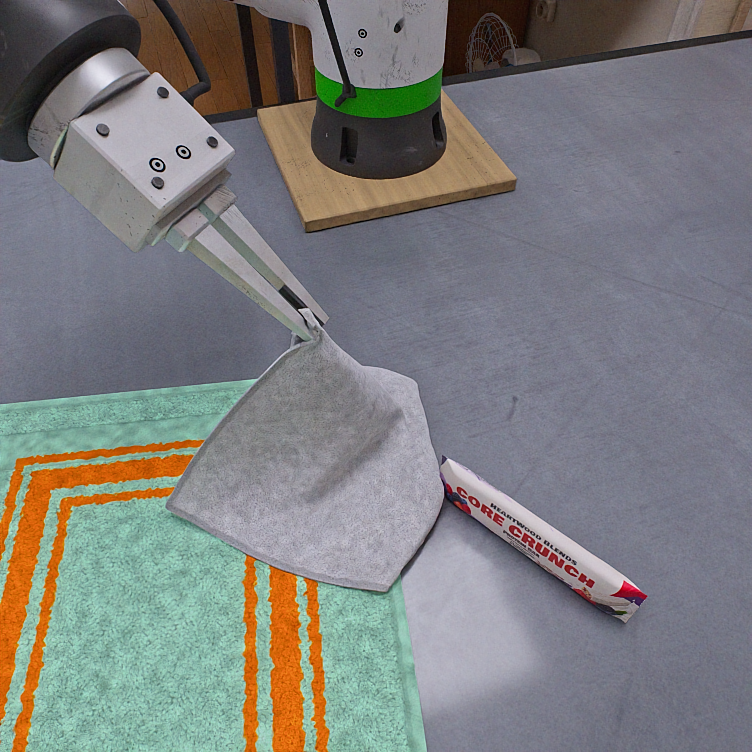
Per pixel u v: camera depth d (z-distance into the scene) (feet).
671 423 1.658
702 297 1.962
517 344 1.834
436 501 1.440
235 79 7.821
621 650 1.294
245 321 1.889
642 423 1.657
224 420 1.345
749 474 1.560
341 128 2.195
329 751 1.166
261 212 2.230
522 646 1.300
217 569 1.388
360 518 1.448
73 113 0.991
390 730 1.188
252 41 5.951
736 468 1.571
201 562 1.398
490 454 1.595
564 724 1.208
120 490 1.511
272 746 1.171
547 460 1.585
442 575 1.395
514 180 2.281
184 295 1.960
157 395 1.694
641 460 1.585
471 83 2.844
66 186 1.098
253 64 6.108
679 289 1.985
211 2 9.376
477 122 2.627
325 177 2.275
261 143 2.518
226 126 2.601
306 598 1.348
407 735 1.183
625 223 2.198
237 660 1.267
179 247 1.123
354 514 1.454
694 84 2.853
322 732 1.186
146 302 1.940
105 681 1.240
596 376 1.759
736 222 2.205
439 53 2.081
